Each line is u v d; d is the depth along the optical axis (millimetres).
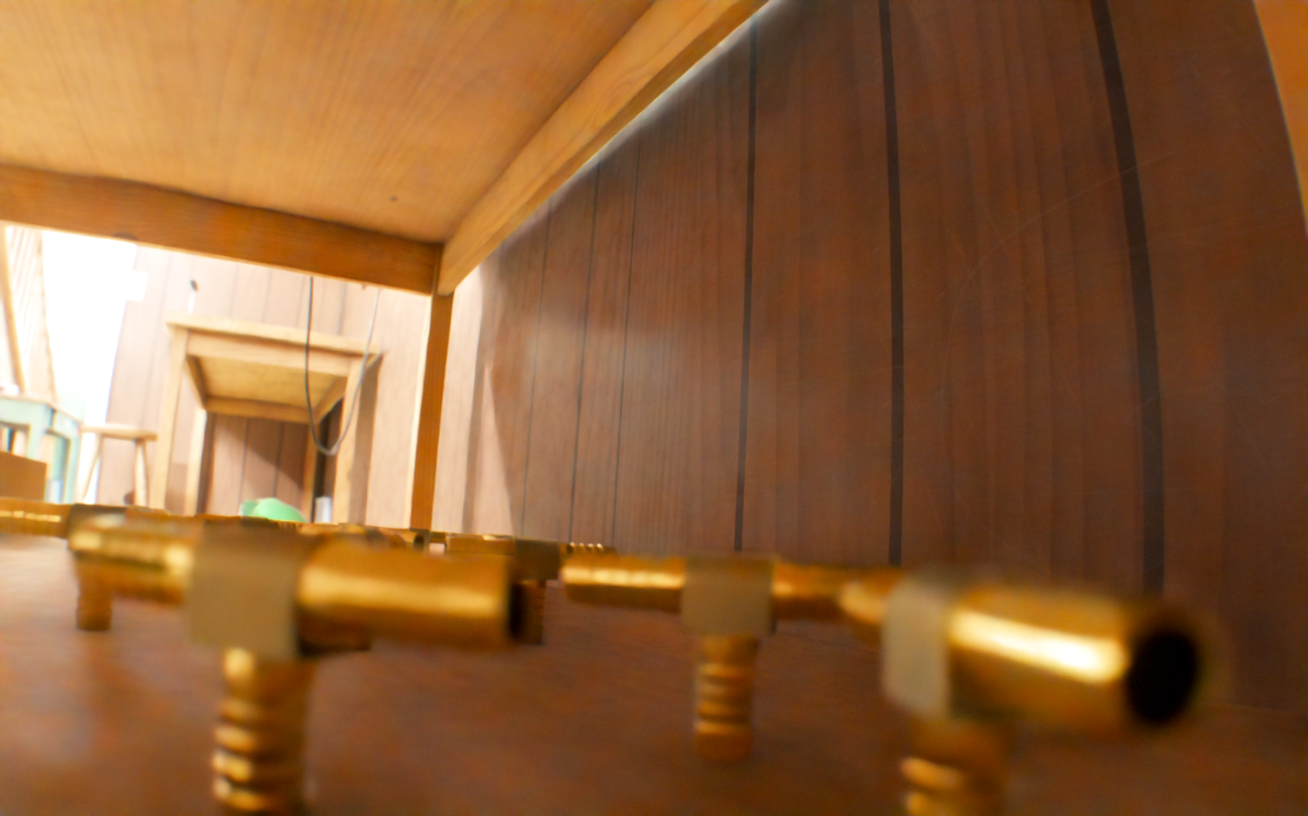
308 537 101
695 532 600
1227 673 254
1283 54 182
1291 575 238
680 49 550
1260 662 243
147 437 2542
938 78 423
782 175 553
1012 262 370
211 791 113
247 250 1042
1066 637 60
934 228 419
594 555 178
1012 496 357
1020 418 358
